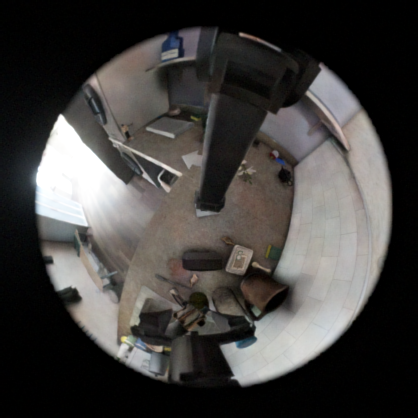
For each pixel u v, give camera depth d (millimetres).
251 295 211
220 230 355
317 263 157
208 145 88
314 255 189
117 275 744
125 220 1040
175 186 368
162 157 393
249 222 382
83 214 649
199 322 82
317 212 257
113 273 660
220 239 346
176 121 461
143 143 401
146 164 780
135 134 414
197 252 321
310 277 152
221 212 373
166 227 324
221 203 210
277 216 416
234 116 56
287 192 474
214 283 298
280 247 378
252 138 73
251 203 406
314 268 158
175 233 325
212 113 56
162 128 425
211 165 115
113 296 364
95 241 747
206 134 78
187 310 103
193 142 446
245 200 404
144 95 224
